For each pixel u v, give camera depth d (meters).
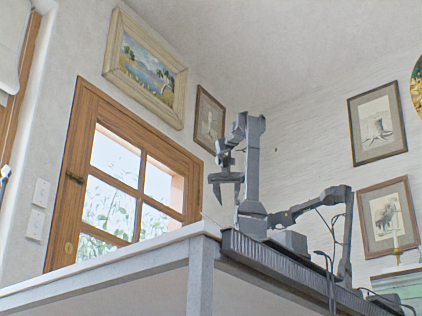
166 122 3.153
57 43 2.567
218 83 3.713
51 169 2.340
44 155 2.327
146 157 2.926
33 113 2.341
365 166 3.120
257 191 1.427
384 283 2.387
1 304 1.424
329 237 3.112
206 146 3.435
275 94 3.723
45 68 2.461
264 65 3.518
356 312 1.350
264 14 3.156
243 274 1.050
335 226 3.112
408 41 3.208
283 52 3.403
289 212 2.014
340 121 3.366
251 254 1.006
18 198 2.158
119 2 3.073
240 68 3.566
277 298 1.361
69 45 2.634
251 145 1.471
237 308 1.471
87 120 2.606
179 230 0.995
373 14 3.076
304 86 3.626
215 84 3.726
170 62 3.270
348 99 3.346
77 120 2.543
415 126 2.993
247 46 3.393
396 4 3.002
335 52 3.344
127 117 2.869
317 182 3.316
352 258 2.961
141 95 2.943
